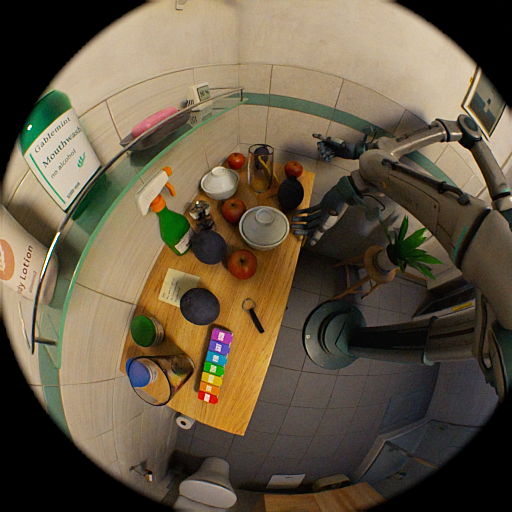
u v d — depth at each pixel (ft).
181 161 1.164
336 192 0.957
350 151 1.221
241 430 0.681
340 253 4.084
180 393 0.774
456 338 0.717
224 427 0.679
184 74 0.590
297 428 2.219
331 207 1.030
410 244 2.137
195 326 1.052
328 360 3.013
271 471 1.306
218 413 0.742
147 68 0.314
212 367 0.863
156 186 0.744
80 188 0.257
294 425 2.269
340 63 0.788
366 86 0.913
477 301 0.437
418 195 0.393
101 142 0.382
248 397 0.842
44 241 0.194
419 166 1.425
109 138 0.420
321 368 3.042
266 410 2.471
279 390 2.752
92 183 0.249
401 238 2.172
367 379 2.850
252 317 1.134
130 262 0.927
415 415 1.807
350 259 3.469
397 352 1.526
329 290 3.958
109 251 0.702
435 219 0.330
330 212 1.028
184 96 0.759
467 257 0.184
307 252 4.400
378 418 2.143
